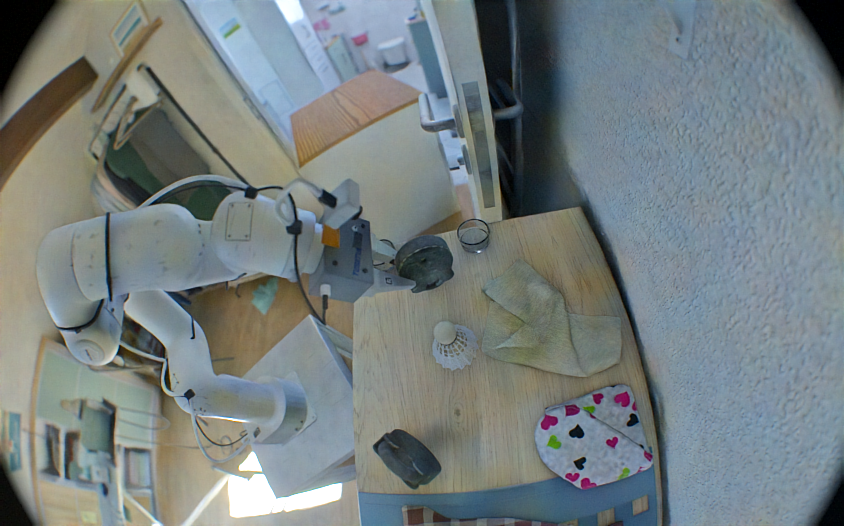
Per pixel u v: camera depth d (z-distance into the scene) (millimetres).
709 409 156
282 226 241
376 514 282
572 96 339
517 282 392
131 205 825
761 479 60
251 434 431
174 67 694
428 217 1585
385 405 360
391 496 292
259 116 1125
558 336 329
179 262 180
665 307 244
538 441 277
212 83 860
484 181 417
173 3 409
